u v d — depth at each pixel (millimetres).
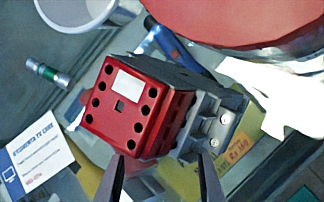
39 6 351
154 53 892
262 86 488
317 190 1130
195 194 698
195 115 263
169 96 236
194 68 593
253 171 343
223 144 285
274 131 332
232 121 280
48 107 1038
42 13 349
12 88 1665
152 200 338
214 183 188
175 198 713
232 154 590
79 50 1531
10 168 433
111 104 245
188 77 294
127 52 295
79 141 997
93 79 993
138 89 238
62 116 1025
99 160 969
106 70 253
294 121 326
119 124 242
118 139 241
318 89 319
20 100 1641
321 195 1124
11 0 1704
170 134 255
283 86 477
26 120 1620
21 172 426
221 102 287
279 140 330
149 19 637
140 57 293
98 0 396
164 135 252
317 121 313
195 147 291
